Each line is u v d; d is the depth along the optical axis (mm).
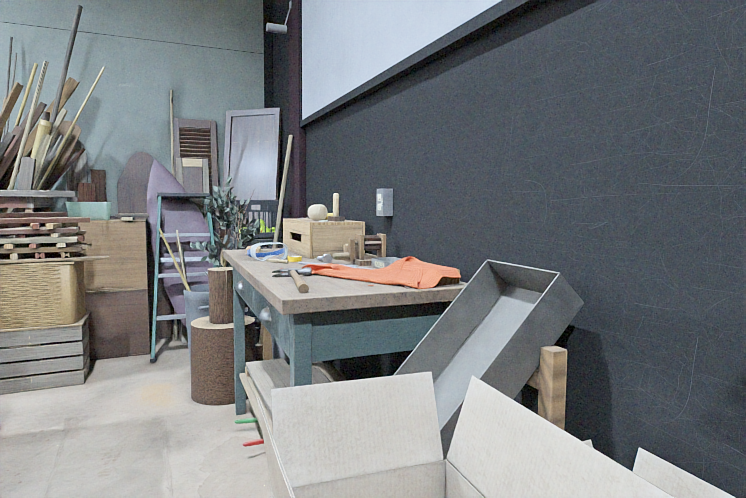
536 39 1262
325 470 776
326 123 2911
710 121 866
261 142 4017
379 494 806
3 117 3248
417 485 830
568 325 1187
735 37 825
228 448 2209
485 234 1486
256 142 4032
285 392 790
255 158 4029
